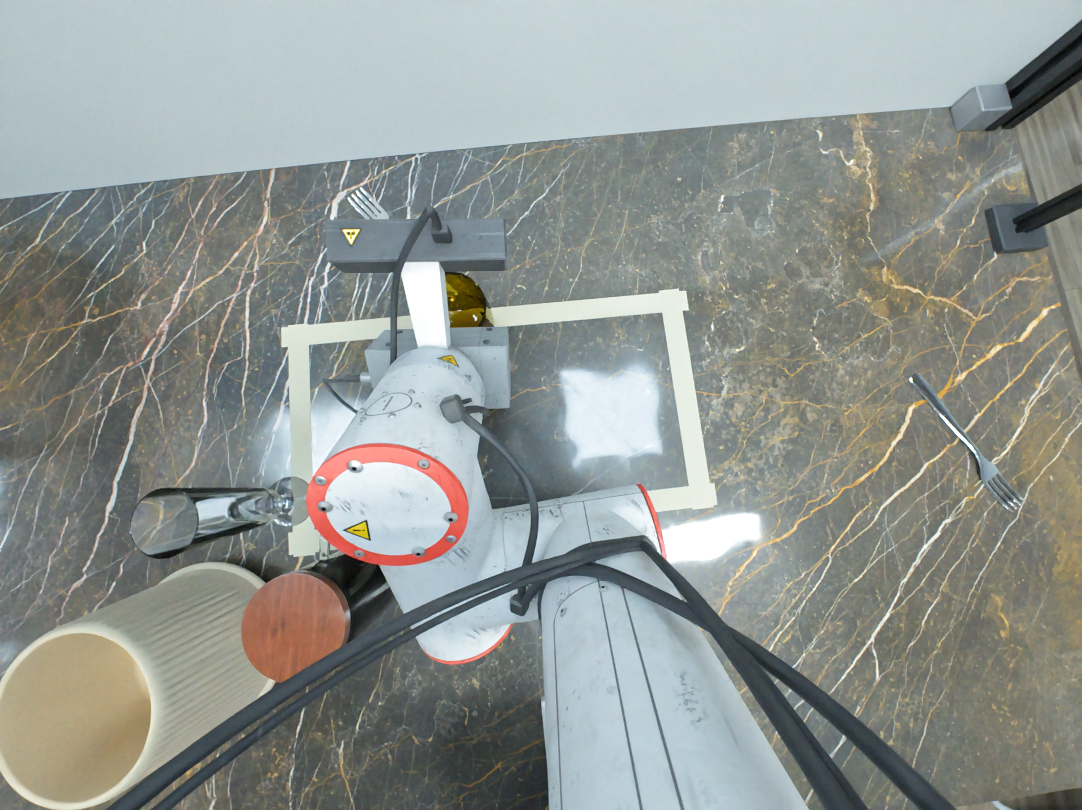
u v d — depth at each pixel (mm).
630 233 511
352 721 442
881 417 484
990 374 491
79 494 469
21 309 496
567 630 172
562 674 154
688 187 519
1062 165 1404
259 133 465
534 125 498
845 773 438
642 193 517
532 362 491
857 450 480
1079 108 1432
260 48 373
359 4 347
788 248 509
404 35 377
